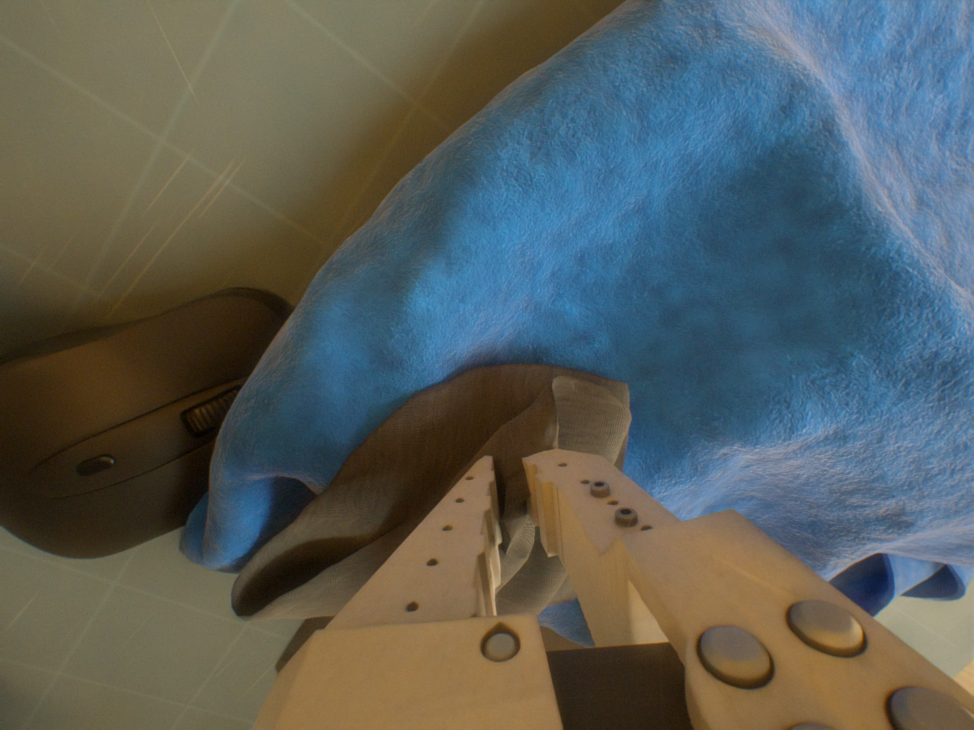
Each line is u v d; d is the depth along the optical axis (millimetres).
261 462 108
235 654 196
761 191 119
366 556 124
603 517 83
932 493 130
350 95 135
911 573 216
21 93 122
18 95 122
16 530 126
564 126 114
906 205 143
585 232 128
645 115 113
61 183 130
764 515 163
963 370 113
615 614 68
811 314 120
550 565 136
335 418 113
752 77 109
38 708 188
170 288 144
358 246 127
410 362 119
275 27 127
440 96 139
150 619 183
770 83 110
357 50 132
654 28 113
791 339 123
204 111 130
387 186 145
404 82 136
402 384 120
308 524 118
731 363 127
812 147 112
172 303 146
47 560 167
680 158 120
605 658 53
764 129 114
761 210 120
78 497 122
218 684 200
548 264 130
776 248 121
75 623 178
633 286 137
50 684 185
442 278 117
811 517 154
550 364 143
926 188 147
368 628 56
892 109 143
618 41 114
